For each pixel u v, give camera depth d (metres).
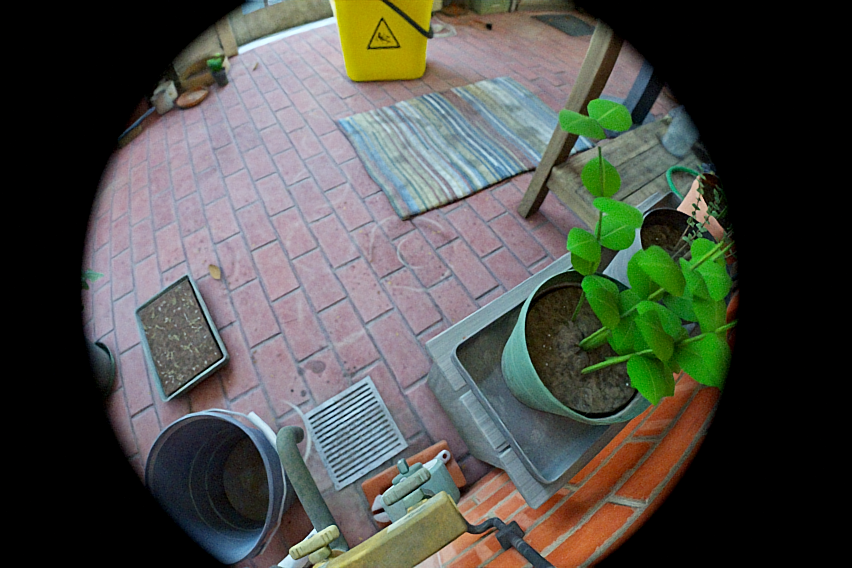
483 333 0.352
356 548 0.200
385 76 1.372
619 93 1.427
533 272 0.903
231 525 0.542
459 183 1.055
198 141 1.199
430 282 0.885
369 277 0.891
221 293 0.864
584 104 0.613
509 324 0.360
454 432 0.702
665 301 0.166
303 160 1.125
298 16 1.702
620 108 0.146
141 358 0.767
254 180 1.075
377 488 0.594
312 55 1.539
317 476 0.655
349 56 1.273
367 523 0.612
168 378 0.702
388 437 0.695
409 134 1.183
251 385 0.746
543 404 0.242
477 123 1.224
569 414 0.205
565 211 1.016
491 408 0.292
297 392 0.742
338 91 1.347
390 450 0.682
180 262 0.914
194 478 0.550
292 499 0.588
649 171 0.794
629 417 0.204
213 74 1.367
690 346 0.145
